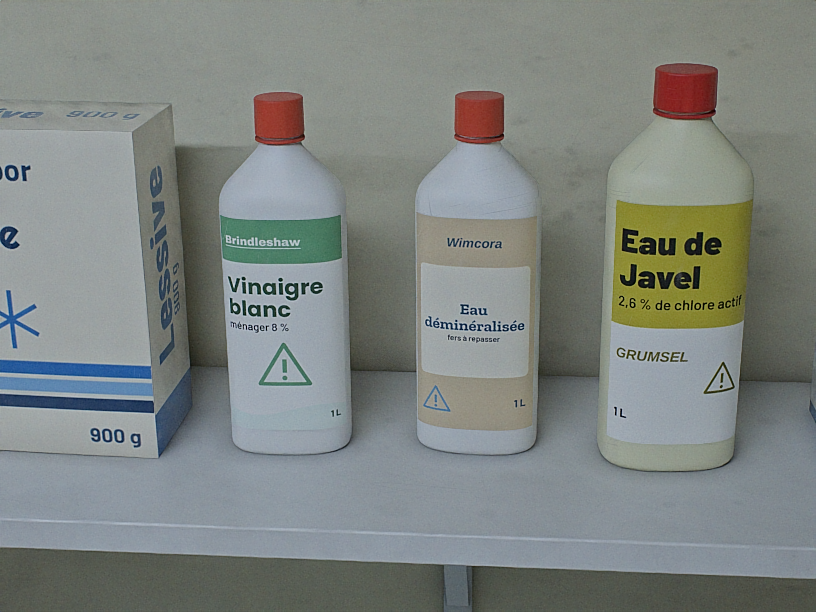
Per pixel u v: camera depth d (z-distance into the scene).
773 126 1.008
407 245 1.065
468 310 0.917
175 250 0.976
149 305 0.921
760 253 1.042
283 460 0.950
